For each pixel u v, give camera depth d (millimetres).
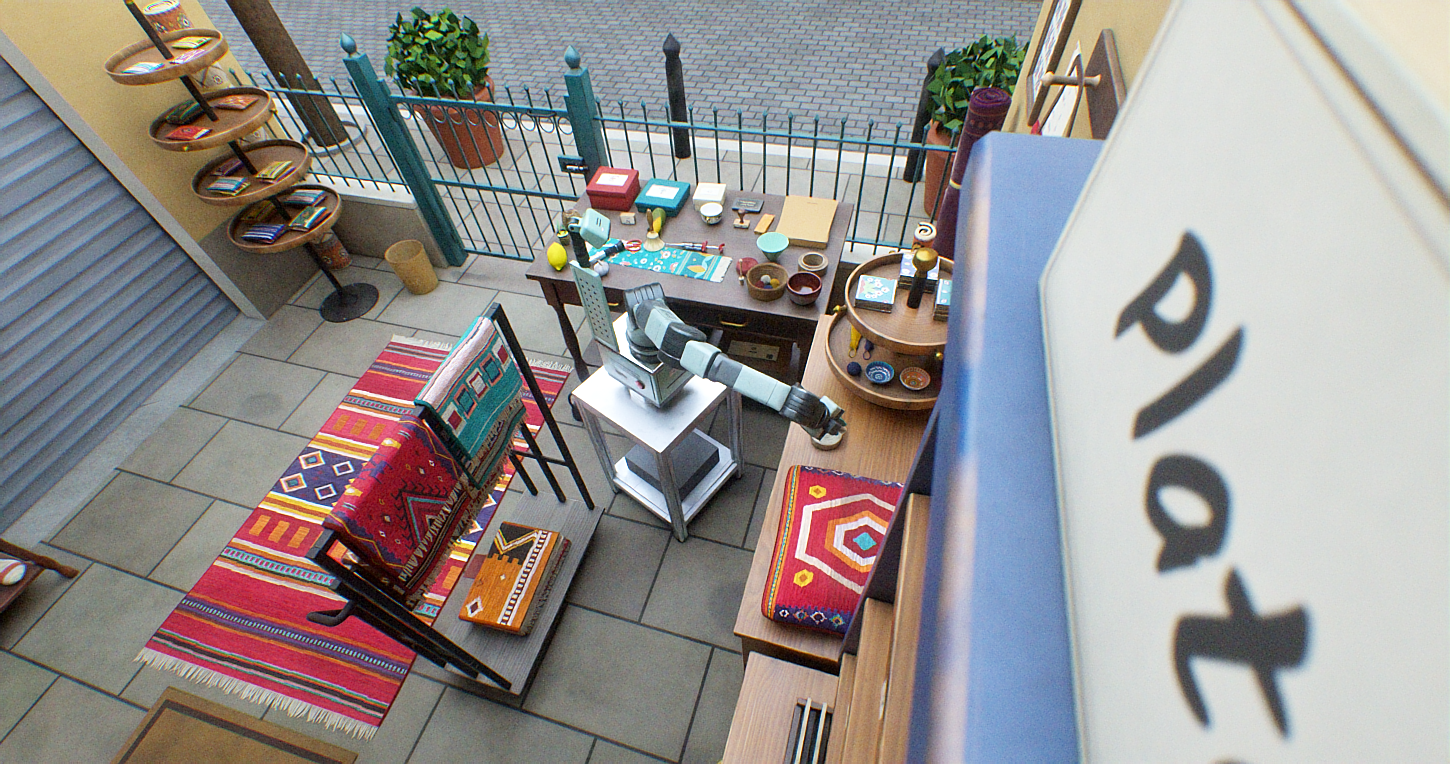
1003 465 210
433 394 1354
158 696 2217
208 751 2084
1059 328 225
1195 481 126
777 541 1384
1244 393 115
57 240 2676
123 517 2712
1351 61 102
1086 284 205
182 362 3288
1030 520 197
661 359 1420
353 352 3266
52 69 2403
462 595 2377
